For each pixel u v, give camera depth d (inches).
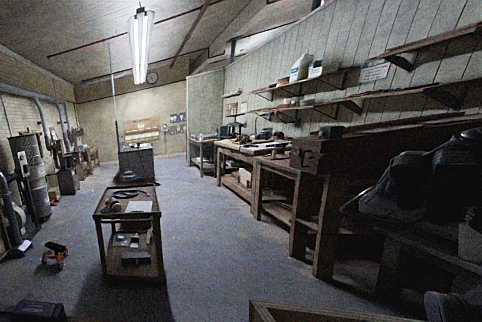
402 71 80.20
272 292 70.88
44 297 82.82
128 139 324.25
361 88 91.94
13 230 113.83
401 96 80.44
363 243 87.92
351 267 77.39
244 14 170.87
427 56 74.82
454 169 8.81
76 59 208.76
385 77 84.39
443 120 60.30
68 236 127.46
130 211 72.78
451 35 63.65
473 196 10.83
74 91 325.00
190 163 241.85
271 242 94.58
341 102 92.60
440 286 61.45
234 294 71.70
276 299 68.41
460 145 9.79
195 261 89.23
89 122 332.88
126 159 206.90
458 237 50.78
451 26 70.73
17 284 92.89
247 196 126.70
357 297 66.90
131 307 72.15
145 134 316.06
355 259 80.60
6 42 151.88
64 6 121.56
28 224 138.98
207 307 68.37
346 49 97.50
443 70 71.81
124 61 244.00
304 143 69.41
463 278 52.22
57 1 116.29
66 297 80.92
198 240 103.14
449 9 71.27
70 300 79.20
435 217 8.95
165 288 77.77
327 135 63.95
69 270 96.09
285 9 194.82
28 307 29.78
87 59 214.48
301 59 108.16
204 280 78.88
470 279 51.39
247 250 91.53
